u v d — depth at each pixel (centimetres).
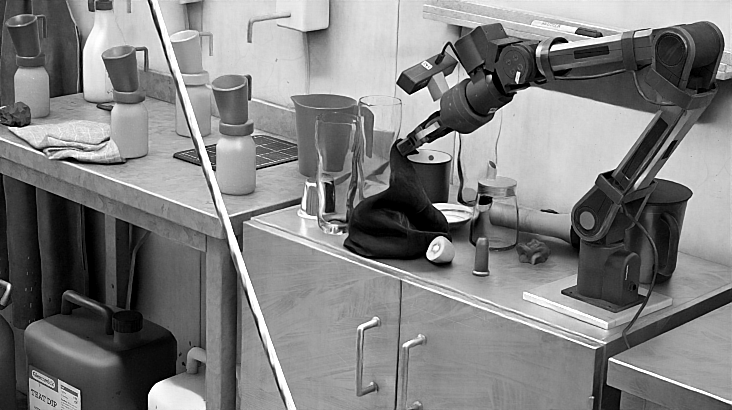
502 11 258.7
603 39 210.2
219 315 261.1
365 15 284.0
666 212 225.9
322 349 245.3
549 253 239.1
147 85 331.0
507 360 218.0
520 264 236.8
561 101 256.4
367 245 237.3
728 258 239.7
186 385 297.3
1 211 373.4
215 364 264.5
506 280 229.6
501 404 220.5
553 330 211.9
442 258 233.3
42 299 361.9
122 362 310.7
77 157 280.0
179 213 260.8
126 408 314.6
